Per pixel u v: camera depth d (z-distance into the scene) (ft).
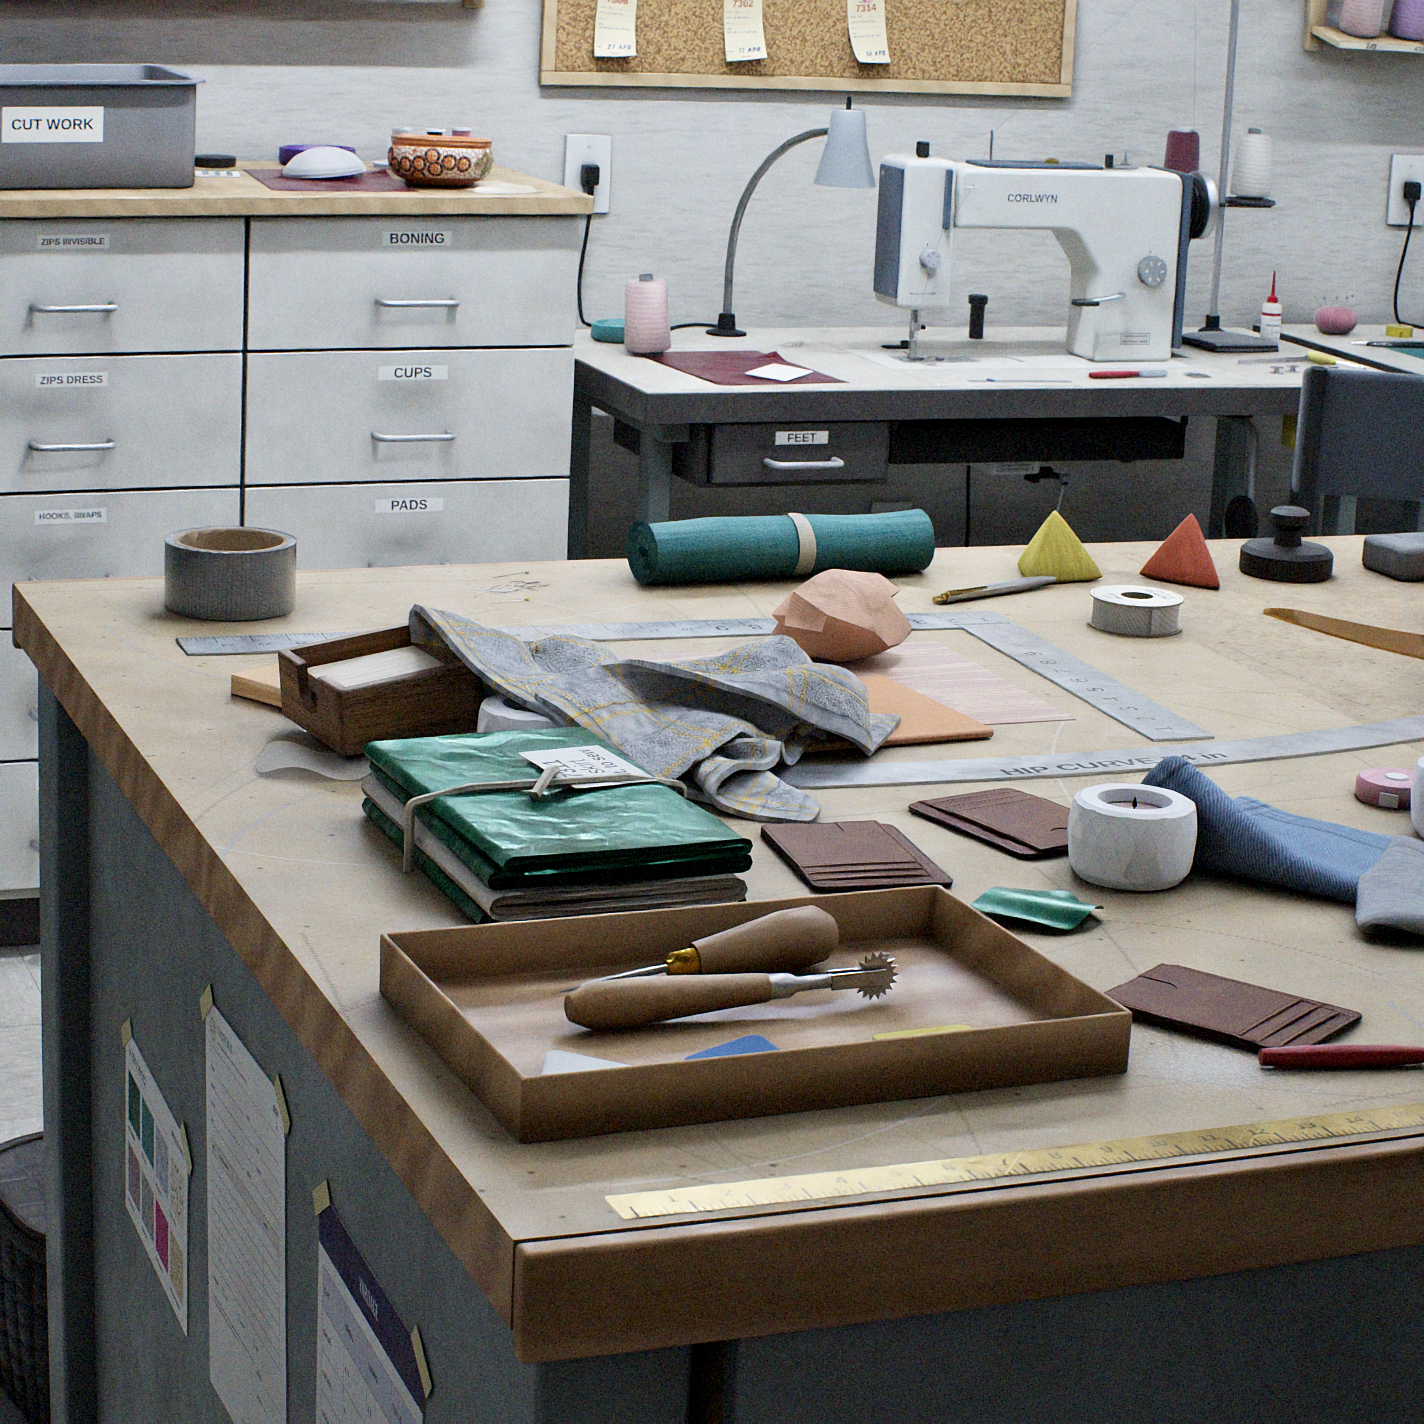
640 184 15.726
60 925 7.786
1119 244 15.197
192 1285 6.891
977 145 16.301
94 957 7.760
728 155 15.847
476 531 14.208
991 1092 4.850
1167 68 16.566
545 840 5.492
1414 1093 4.908
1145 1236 4.560
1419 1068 5.014
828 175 14.677
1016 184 14.930
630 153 15.667
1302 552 8.501
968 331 16.129
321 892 5.626
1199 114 16.698
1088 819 5.834
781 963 5.258
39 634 7.487
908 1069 4.793
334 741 6.408
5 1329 9.850
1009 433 15.094
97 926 7.699
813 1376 4.446
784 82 15.795
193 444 13.658
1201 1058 5.024
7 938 14.125
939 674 7.328
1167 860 5.816
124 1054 7.466
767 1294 4.361
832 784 6.405
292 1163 5.959
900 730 6.763
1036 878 5.891
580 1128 4.605
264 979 5.511
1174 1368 4.665
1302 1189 4.639
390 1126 4.798
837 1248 4.382
